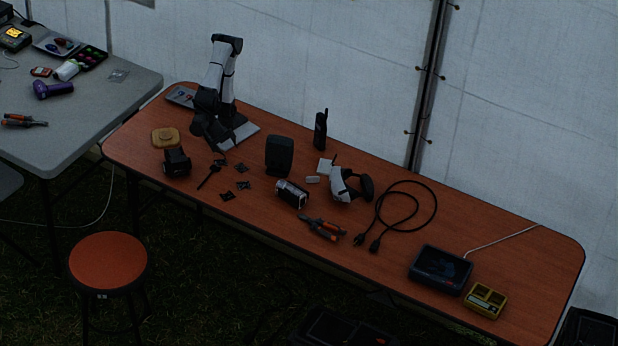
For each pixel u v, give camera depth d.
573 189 3.067
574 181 3.046
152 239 3.994
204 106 3.095
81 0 3.796
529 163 3.101
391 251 3.026
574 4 2.676
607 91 2.786
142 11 3.648
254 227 3.062
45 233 3.957
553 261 3.052
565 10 2.706
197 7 3.480
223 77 3.152
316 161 3.354
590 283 3.261
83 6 3.811
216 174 3.250
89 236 3.345
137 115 3.476
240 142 3.402
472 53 2.969
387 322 3.744
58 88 3.518
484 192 3.278
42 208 4.078
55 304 3.649
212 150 3.141
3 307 3.585
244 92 3.614
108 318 3.623
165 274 3.841
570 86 2.846
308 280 3.890
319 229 3.047
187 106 3.516
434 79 3.109
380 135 3.381
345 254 2.997
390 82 3.215
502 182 3.211
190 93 3.606
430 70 3.086
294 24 3.285
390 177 3.321
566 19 2.721
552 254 3.078
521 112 3.002
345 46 3.223
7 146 3.268
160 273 3.824
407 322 3.731
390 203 3.211
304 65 3.373
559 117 2.933
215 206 3.120
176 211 4.146
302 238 3.038
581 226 3.137
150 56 3.775
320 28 3.234
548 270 3.016
